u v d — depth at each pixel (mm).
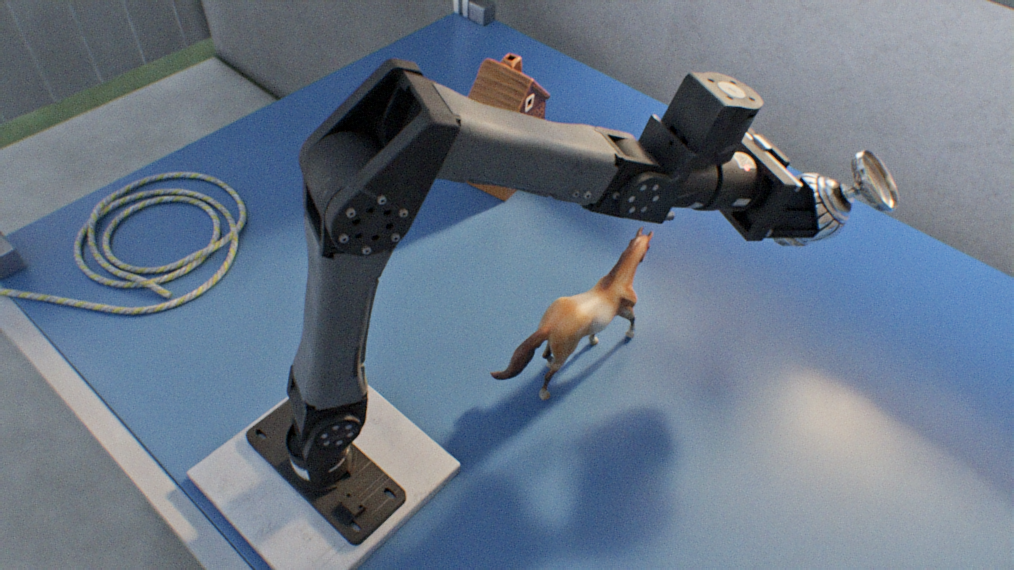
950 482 852
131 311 963
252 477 807
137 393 890
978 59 1023
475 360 940
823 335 988
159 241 1056
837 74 1170
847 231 1122
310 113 1266
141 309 964
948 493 843
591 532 798
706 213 1137
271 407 885
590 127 651
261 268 1030
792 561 785
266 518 777
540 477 838
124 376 906
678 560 781
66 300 969
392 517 783
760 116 1305
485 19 1467
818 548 795
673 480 841
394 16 1863
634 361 949
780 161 753
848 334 991
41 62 2288
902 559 791
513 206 1132
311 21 2140
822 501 831
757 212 765
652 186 657
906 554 794
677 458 860
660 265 1061
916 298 1038
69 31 2301
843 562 786
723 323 995
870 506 829
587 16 1446
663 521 809
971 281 1063
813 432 889
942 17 1026
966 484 851
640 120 1288
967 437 893
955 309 1027
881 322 1007
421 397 901
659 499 825
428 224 1099
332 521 767
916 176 1172
